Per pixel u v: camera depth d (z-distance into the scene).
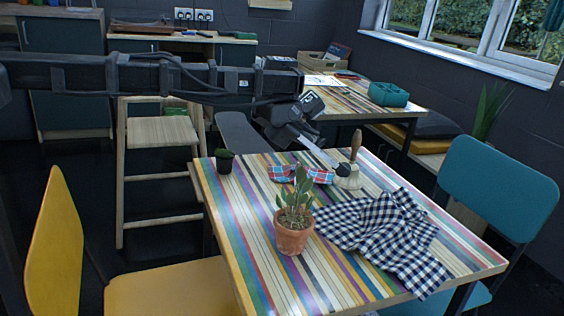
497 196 1.059
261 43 3.185
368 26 3.052
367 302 0.604
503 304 1.605
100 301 1.385
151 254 1.648
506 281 1.745
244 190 0.877
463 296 0.798
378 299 0.613
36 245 0.522
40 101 2.355
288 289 0.610
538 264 1.751
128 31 2.503
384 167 1.081
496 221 1.057
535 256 1.766
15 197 1.905
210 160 0.997
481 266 0.718
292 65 0.628
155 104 2.663
